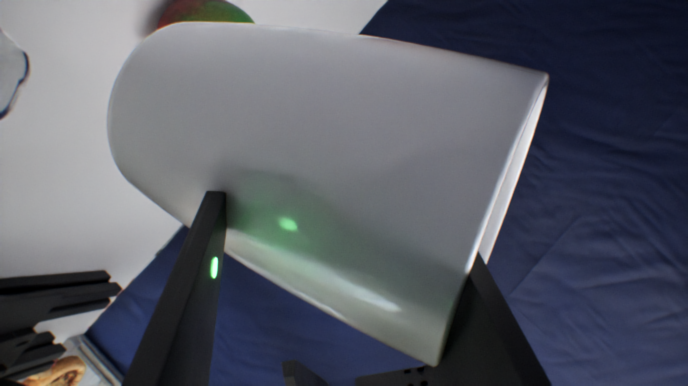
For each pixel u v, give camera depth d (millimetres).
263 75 114
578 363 756
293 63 114
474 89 101
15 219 486
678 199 768
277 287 817
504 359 77
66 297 596
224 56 121
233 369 810
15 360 570
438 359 107
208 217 104
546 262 780
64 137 457
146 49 133
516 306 773
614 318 762
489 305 87
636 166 779
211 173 115
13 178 443
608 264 771
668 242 760
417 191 94
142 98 127
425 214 94
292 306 812
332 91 106
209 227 100
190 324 83
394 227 96
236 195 113
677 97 784
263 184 108
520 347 78
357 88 105
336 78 108
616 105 795
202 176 117
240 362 812
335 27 755
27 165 445
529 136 145
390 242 97
